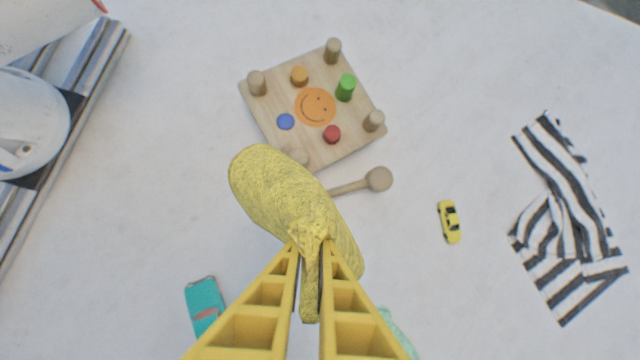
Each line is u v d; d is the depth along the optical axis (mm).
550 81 527
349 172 436
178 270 375
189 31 436
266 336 80
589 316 455
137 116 402
